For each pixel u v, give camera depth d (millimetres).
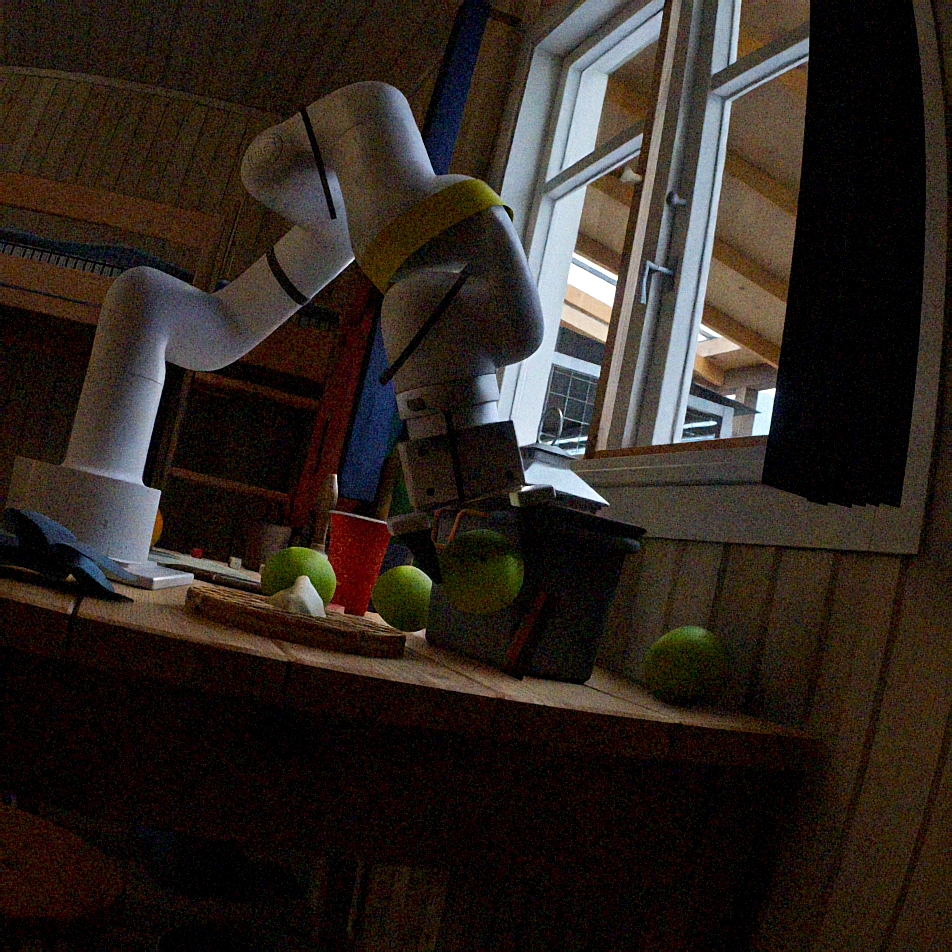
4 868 733
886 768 680
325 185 830
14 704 573
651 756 678
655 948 760
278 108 3442
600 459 1230
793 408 639
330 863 1706
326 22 2722
